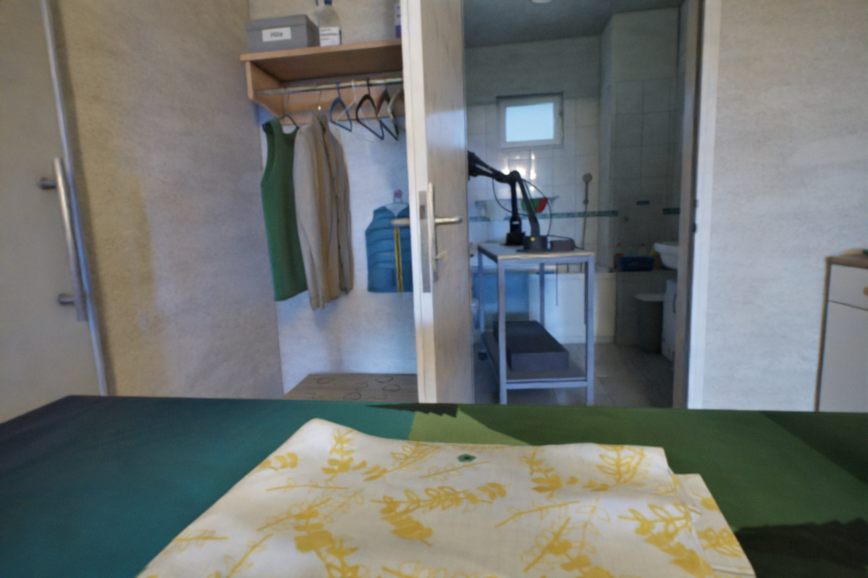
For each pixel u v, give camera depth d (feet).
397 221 3.655
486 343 10.363
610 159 12.478
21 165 3.188
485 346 10.132
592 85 13.570
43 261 3.331
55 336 3.410
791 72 5.685
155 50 4.692
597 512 0.992
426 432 1.493
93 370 3.726
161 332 4.700
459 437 1.450
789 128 5.779
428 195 3.481
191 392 5.141
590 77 13.545
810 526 0.986
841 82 5.625
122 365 4.203
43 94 3.354
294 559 0.893
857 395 5.461
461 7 6.179
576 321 12.257
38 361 3.280
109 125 4.112
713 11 5.695
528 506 1.044
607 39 12.571
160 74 4.756
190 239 5.176
